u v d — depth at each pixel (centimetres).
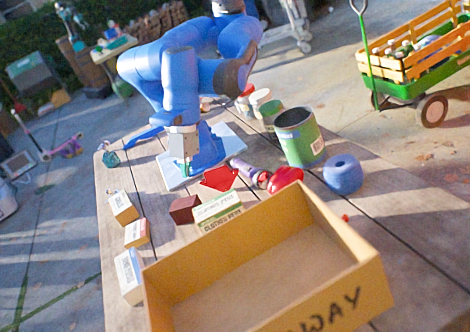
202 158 122.1
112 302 90.6
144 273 76.2
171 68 91.1
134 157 157.1
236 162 113.7
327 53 395.4
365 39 217.8
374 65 248.5
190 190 118.0
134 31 743.2
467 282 60.6
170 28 762.0
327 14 510.8
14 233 343.8
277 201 79.5
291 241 82.8
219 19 128.1
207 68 97.0
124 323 83.5
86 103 652.6
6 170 370.4
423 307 60.2
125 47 497.3
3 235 349.8
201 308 77.7
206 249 78.5
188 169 102.1
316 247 78.6
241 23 117.2
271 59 451.6
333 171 85.8
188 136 97.4
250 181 108.8
